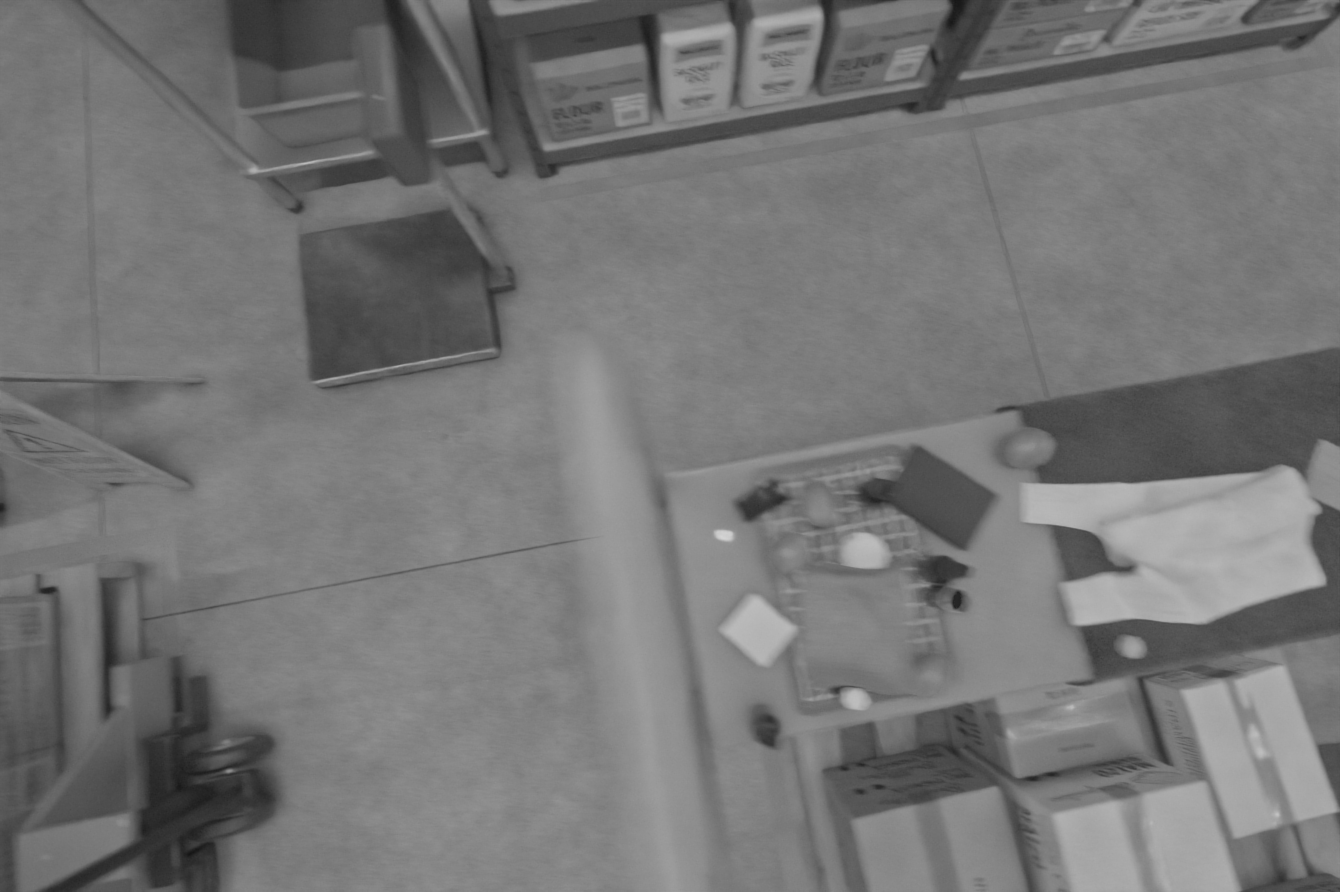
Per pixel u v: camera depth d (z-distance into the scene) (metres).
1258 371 0.996
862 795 1.373
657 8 1.457
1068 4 1.706
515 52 1.928
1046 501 0.967
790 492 0.977
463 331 1.830
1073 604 0.932
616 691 0.257
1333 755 1.699
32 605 1.589
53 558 1.816
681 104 1.813
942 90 1.926
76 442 1.535
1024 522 0.969
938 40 1.923
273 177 1.845
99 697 1.618
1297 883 1.505
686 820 0.249
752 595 0.943
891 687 0.894
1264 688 1.472
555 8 1.409
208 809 1.406
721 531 0.971
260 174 1.774
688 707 0.545
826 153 1.997
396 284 1.855
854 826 1.275
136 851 1.216
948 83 1.899
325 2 1.842
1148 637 0.937
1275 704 1.466
